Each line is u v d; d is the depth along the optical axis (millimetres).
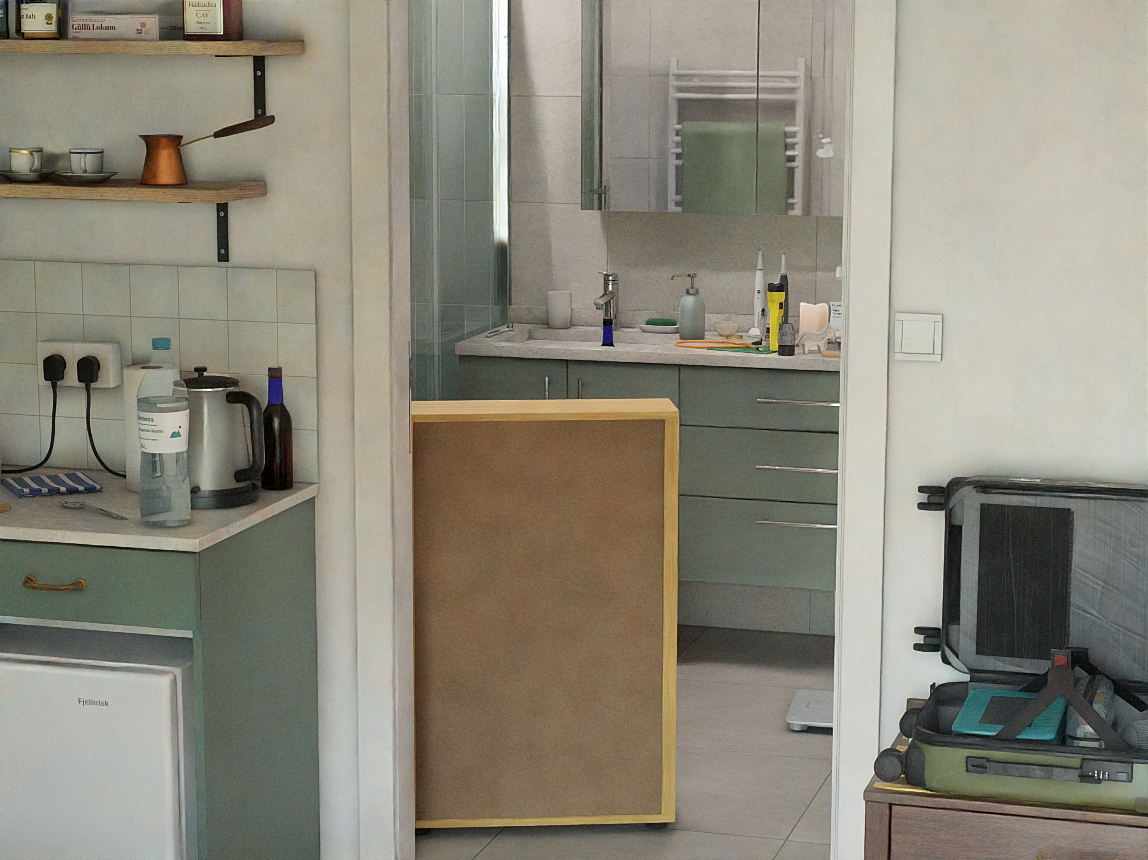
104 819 4357
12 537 4320
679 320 6905
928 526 4403
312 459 4709
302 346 4678
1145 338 4244
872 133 4307
